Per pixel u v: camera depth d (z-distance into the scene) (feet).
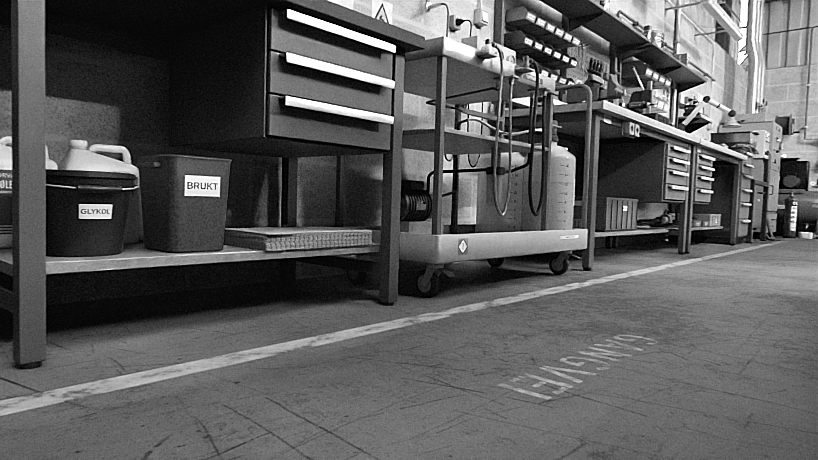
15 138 3.423
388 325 5.045
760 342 4.836
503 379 3.596
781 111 27.158
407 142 7.416
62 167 4.858
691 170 14.242
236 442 2.557
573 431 2.800
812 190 26.397
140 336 4.394
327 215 8.090
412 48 5.890
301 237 5.197
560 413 3.038
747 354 4.416
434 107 9.775
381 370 3.707
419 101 9.467
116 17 5.153
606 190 13.489
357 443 2.586
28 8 3.386
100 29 5.380
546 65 12.603
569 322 5.423
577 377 3.687
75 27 5.219
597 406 3.162
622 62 15.919
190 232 4.548
